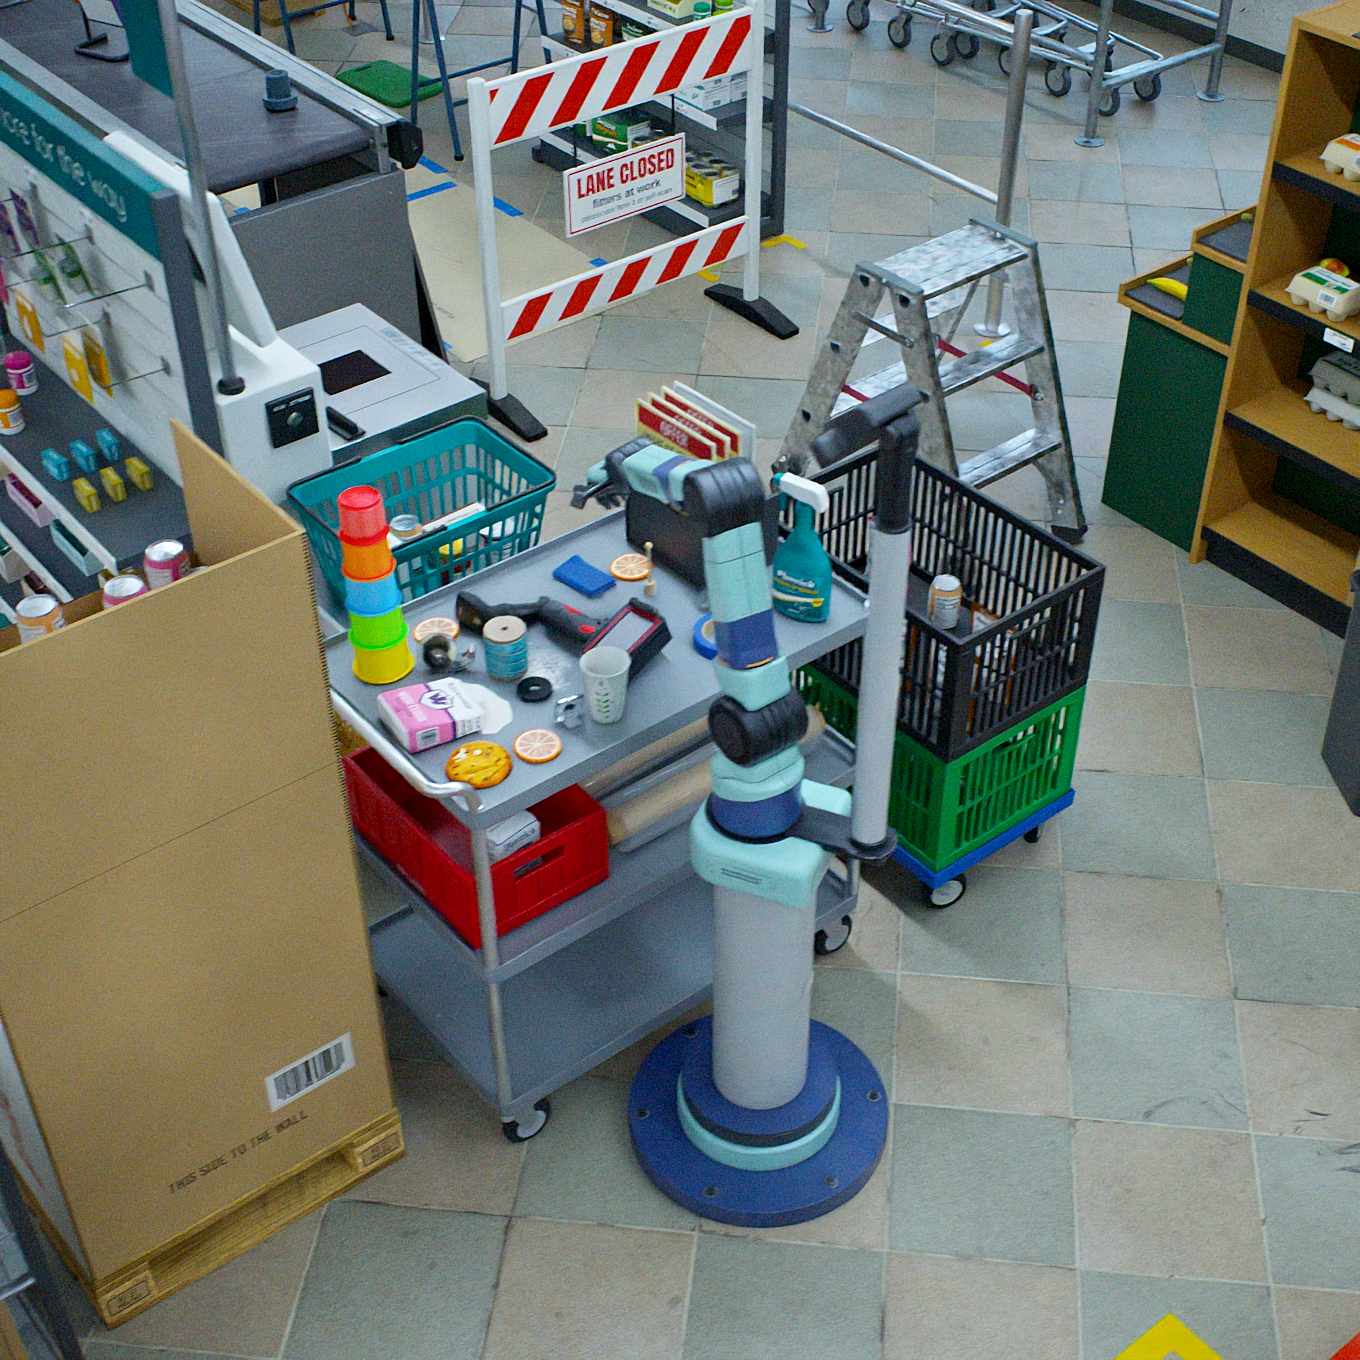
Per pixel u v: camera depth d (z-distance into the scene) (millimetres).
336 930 3140
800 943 3235
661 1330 3294
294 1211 3455
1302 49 4147
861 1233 3443
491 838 3284
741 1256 3407
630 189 5473
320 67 7639
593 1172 3547
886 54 7721
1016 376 5752
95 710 2605
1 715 2512
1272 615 4843
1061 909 4061
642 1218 3469
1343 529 4924
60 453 3768
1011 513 3859
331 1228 3453
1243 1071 3725
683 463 2928
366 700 3243
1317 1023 3814
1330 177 4242
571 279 5508
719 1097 3501
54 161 3444
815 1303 3334
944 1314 3316
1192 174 6849
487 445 3931
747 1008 3312
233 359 3595
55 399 3927
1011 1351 3260
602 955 3757
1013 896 4088
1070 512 5012
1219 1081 3704
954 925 4024
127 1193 3142
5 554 4159
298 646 2778
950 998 3869
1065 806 4099
